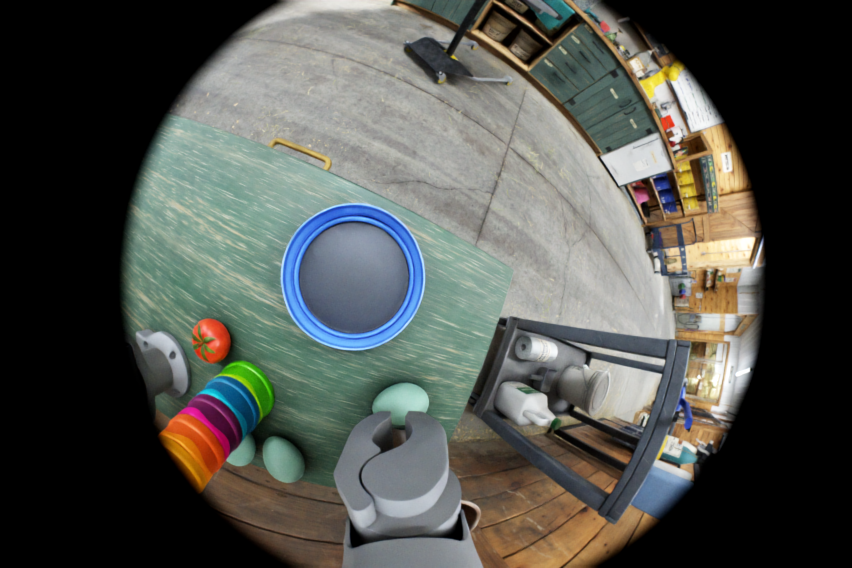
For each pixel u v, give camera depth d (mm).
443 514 56
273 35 447
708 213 1266
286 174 211
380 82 782
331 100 685
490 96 1091
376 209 235
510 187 1088
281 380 203
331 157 707
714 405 2736
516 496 522
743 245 1324
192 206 146
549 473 362
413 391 234
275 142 232
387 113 804
